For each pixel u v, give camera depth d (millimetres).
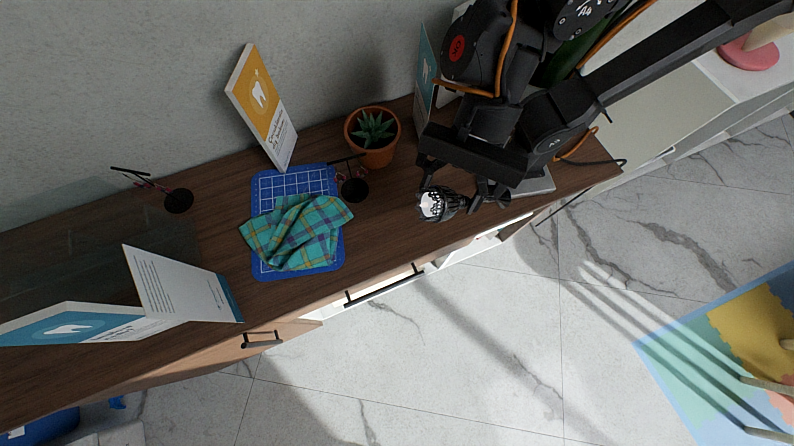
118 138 499
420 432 1049
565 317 1181
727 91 787
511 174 309
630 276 1236
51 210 576
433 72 434
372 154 518
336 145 617
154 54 410
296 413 1072
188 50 422
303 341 1157
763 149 1447
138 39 387
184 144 563
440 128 324
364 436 1046
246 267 528
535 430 1049
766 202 1349
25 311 505
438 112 645
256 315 500
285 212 554
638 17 776
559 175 589
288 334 889
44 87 393
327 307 1067
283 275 520
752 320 1166
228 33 423
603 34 361
